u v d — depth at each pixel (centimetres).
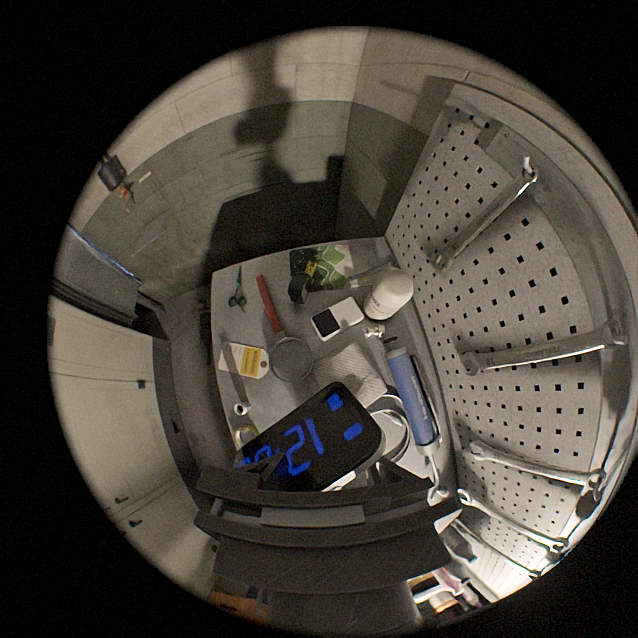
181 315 110.4
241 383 36.2
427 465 37.9
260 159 49.2
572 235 6.7
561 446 9.5
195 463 82.5
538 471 10.5
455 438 37.6
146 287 77.0
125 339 50.6
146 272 66.2
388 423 39.5
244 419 34.2
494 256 19.5
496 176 12.6
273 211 85.2
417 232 35.6
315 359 40.5
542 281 13.1
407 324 46.2
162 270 76.5
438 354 40.8
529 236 12.8
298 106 28.3
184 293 114.3
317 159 60.2
